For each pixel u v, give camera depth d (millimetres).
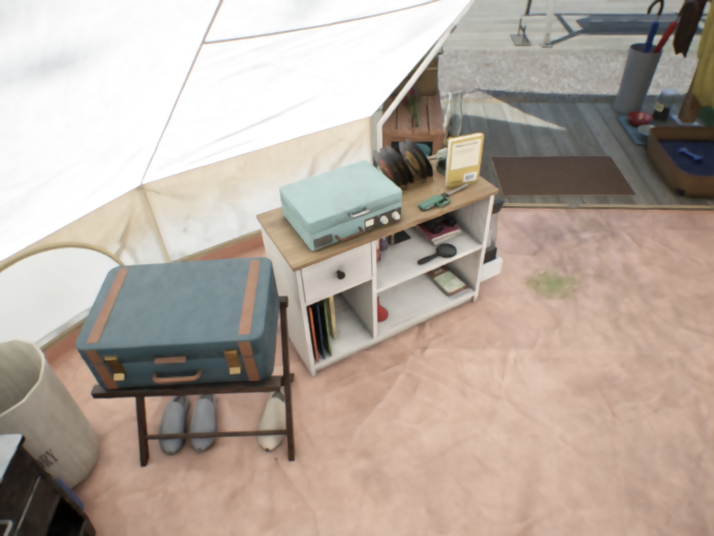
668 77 4232
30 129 908
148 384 1516
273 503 1708
